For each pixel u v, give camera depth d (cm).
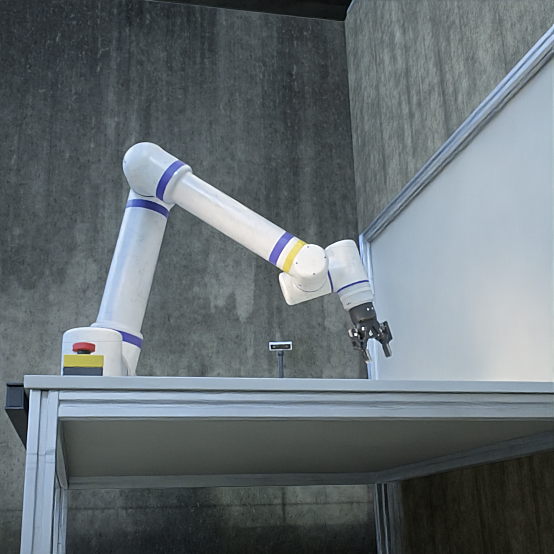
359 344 234.9
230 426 180.7
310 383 139.6
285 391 139.4
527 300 230.3
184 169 233.9
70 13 402.5
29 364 346.4
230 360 366.0
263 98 411.5
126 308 235.3
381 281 345.2
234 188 392.6
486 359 252.4
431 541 301.4
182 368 360.2
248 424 178.4
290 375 370.0
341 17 708.1
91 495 335.7
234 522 344.8
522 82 235.6
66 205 371.7
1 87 382.5
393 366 327.9
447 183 285.2
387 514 323.1
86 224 370.9
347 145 413.7
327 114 416.8
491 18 270.8
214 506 345.0
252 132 404.1
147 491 341.0
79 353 143.4
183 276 373.4
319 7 693.8
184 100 401.4
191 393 135.5
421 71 328.3
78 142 382.4
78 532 330.3
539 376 222.6
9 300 352.9
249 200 392.4
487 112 251.8
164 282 370.5
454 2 299.9
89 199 374.9
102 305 237.6
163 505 340.7
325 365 375.0
